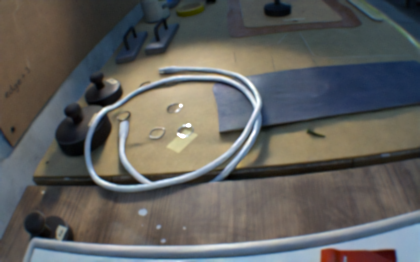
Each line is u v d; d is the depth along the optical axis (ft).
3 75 1.158
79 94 1.915
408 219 0.521
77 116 1.331
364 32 1.846
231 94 1.470
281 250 0.562
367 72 1.417
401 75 1.342
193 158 1.173
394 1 10.812
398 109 1.152
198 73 1.728
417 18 8.936
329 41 1.793
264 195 0.967
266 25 2.125
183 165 1.152
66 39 1.730
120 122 1.477
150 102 1.572
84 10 1.954
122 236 0.930
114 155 1.278
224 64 1.760
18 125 1.265
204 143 1.232
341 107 1.232
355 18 1.997
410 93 1.209
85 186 1.156
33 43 1.391
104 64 2.164
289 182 0.987
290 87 1.426
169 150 1.238
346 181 0.932
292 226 0.849
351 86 1.343
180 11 2.705
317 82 1.420
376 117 1.145
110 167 1.219
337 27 1.955
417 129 1.028
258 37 2.005
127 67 2.014
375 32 1.828
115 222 0.983
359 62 1.526
